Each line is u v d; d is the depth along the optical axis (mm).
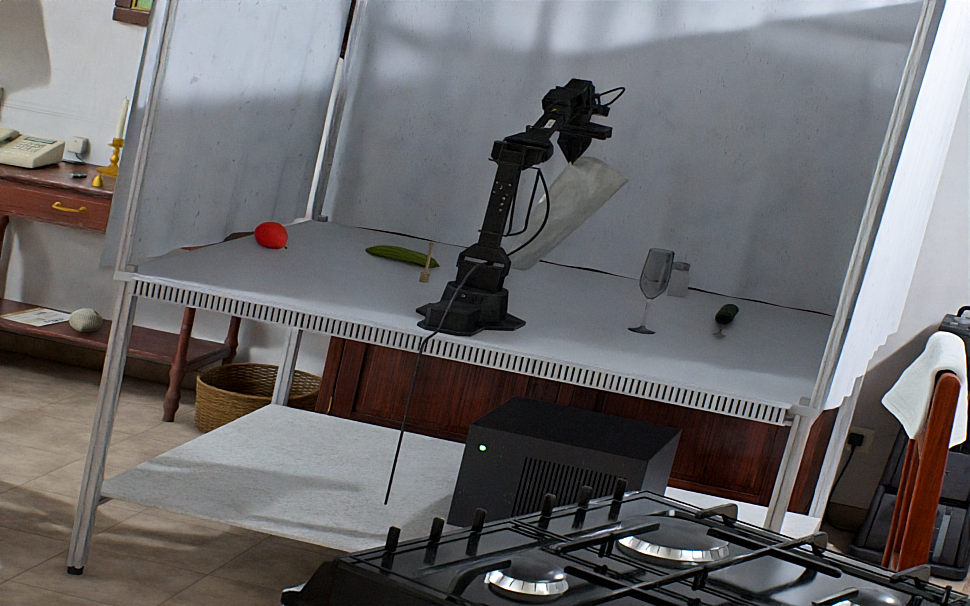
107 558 4498
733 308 4639
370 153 5135
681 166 4938
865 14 4756
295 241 4839
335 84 5789
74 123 6025
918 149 3897
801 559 2492
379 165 5143
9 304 6047
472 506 4445
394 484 4717
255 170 4823
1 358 6110
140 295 4152
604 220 5037
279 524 4297
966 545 5242
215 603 4318
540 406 4664
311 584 2364
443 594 2267
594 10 4933
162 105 4235
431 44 5063
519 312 4371
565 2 4939
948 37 3834
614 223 5025
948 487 5237
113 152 5893
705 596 2411
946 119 4487
